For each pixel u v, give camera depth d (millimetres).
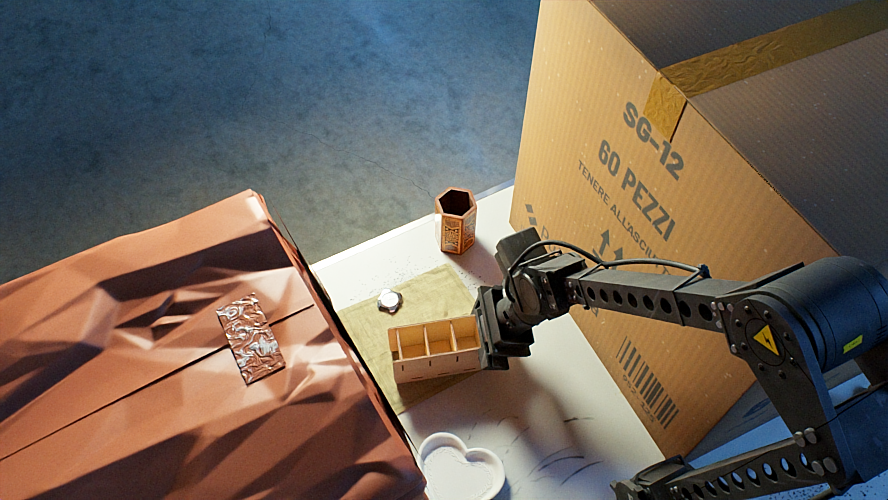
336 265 1172
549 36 863
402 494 633
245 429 663
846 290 433
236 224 810
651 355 908
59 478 634
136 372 698
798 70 687
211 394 684
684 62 693
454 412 1018
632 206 821
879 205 584
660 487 726
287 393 685
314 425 666
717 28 726
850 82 676
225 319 733
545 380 1048
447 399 1030
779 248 616
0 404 677
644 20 734
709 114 649
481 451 968
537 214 1094
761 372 464
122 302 747
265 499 624
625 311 670
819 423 429
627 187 817
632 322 925
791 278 451
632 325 928
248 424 666
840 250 556
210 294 753
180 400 680
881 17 738
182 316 737
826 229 569
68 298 750
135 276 767
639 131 754
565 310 904
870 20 734
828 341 422
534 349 1079
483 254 1187
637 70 719
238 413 672
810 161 614
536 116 976
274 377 695
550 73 895
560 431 1001
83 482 632
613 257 910
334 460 645
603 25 747
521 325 927
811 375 420
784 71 686
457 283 1150
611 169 836
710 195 680
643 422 1001
